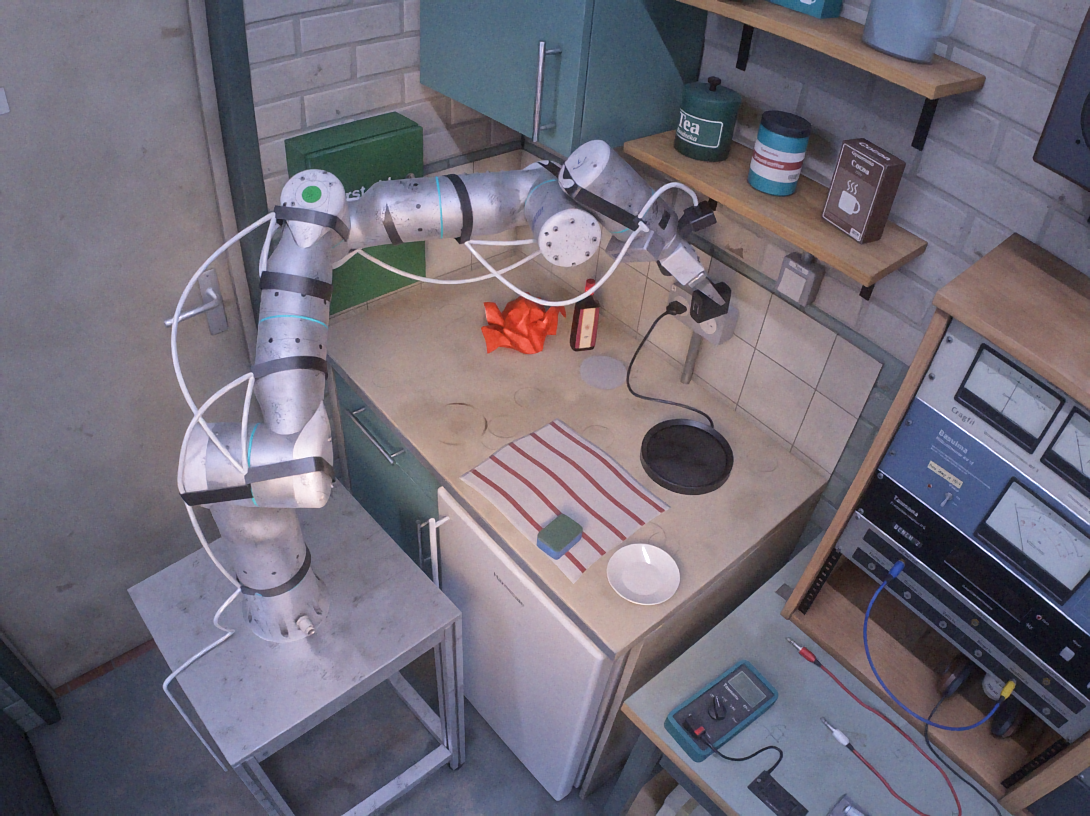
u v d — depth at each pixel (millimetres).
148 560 1808
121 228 1297
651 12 1109
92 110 1128
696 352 1550
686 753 1031
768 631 1199
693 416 1535
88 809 1577
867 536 1023
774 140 1059
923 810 956
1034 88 824
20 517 1466
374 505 1894
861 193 994
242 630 1225
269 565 1097
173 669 1152
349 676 1183
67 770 1643
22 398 1331
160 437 1633
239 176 1317
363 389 1527
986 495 836
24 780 1432
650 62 1177
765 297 1366
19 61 990
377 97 1419
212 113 1271
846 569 1275
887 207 1002
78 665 1822
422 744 1845
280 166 1369
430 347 1641
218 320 1566
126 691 1846
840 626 1186
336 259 1190
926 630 1181
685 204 1436
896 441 922
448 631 1299
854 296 1218
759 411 1498
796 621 1202
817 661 1146
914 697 1084
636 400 1559
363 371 1568
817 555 1100
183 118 1257
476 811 1721
